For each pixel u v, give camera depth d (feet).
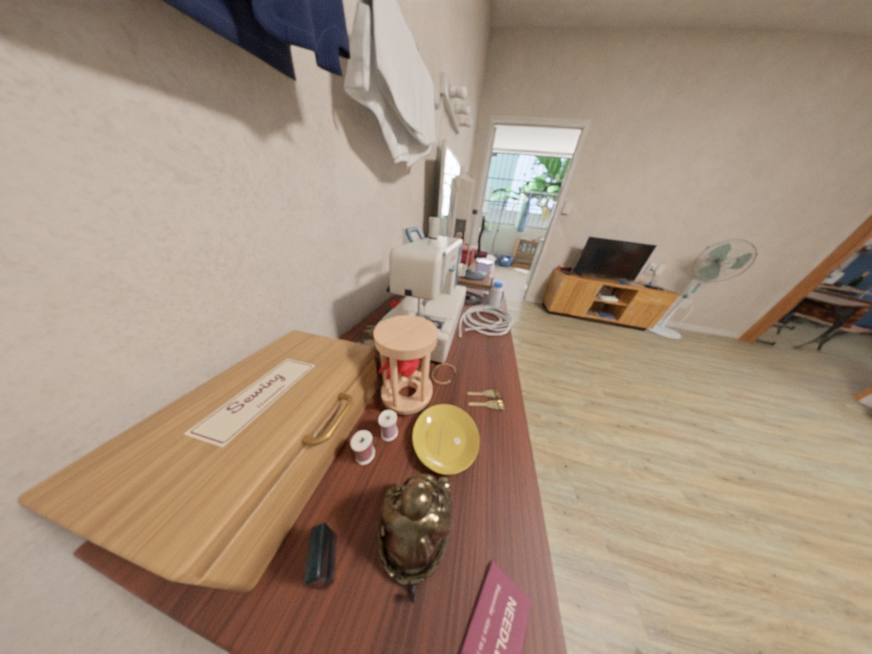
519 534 0.727
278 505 0.600
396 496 0.645
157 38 0.568
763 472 3.298
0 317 0.437
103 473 0.493
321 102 1.132
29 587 0.519
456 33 3.035
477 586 0.610
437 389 1.302
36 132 0.436
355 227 1.657
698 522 2.621
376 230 1.979
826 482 3.216
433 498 0.595
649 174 6.456
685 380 5.381
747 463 3.421
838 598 2.060
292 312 1.230
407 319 1.063
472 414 1.163
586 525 2.508
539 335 6.794
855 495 3.054
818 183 5.652
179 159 0.666
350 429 0.985
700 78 5.247
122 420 0.651
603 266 7.411
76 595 0.603
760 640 1.804
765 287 7.220
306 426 0.670
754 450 3.660
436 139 3.134
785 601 2.033
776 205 6.101
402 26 1.178
